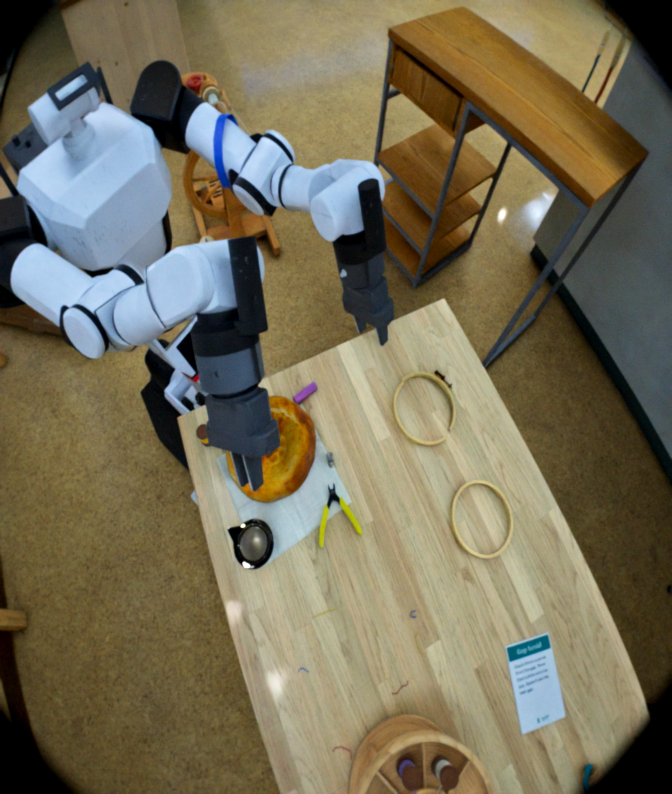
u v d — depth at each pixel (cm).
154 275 44.0
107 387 187.0
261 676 71.9
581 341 208.4
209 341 44.8
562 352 205.0
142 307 51.0
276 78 293.7
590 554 164.4
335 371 97.9
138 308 51.5
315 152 258.6
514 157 267.9
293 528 82.9
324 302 211.1
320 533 81.8
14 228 57.2
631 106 141.4
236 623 75.4
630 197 157.8
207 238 202.4
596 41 371.8
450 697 71.4
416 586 79.4
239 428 49.1
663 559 163.2
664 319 159.4
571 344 207.3
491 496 87.1
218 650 146.2
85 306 53.5
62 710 132.5
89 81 56.1
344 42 320.8
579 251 169.0
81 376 188.7
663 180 139.7
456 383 97.8
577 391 196.1
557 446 184.0
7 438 174.3
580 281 200.4
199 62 302.5
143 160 69.1
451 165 153.9
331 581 79.2
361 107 281.4
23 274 56.8
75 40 192.7
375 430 92.2
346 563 80.7
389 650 74.5
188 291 41.9
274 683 71.5
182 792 125.6
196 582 155.5
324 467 88.3
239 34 322.5
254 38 319.7
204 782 127.6
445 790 53.5
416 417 93.9
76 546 157.8
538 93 131.7
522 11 378.8
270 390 95.2
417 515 85.0
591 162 117.4
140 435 178.4
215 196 223.2
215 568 79.2
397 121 276.4
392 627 76.2
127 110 240.5
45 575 152.2
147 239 80.1
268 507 84.4
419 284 216.7
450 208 207.0
